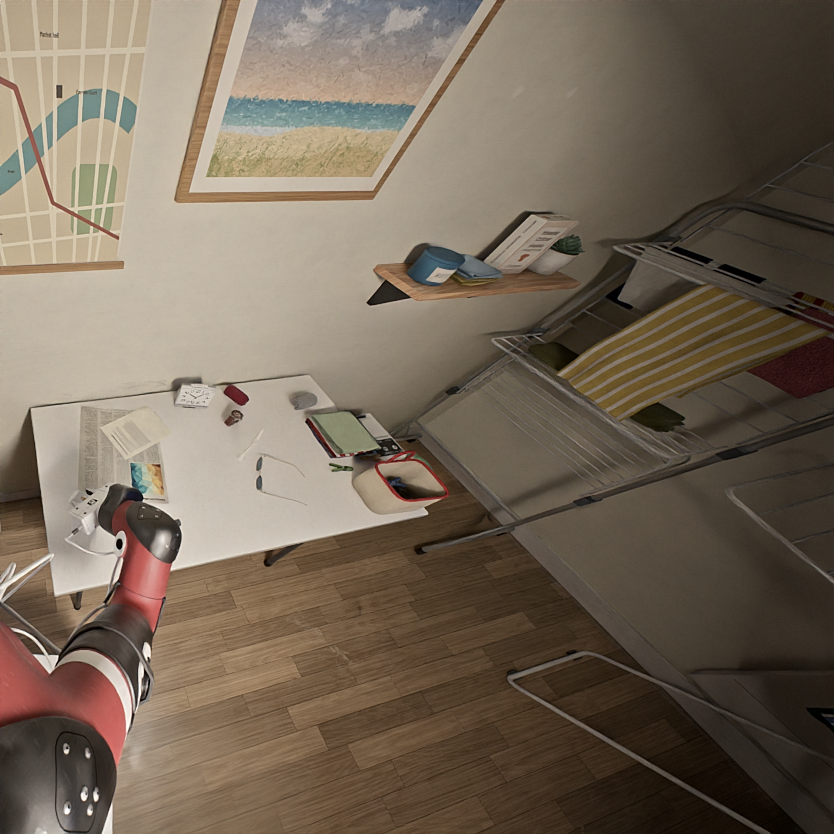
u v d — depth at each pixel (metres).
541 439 1.649
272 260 0.908
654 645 1.408
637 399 1.012
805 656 1.126
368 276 1.026
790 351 0.847
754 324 0.832
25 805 0.187
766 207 0.940
